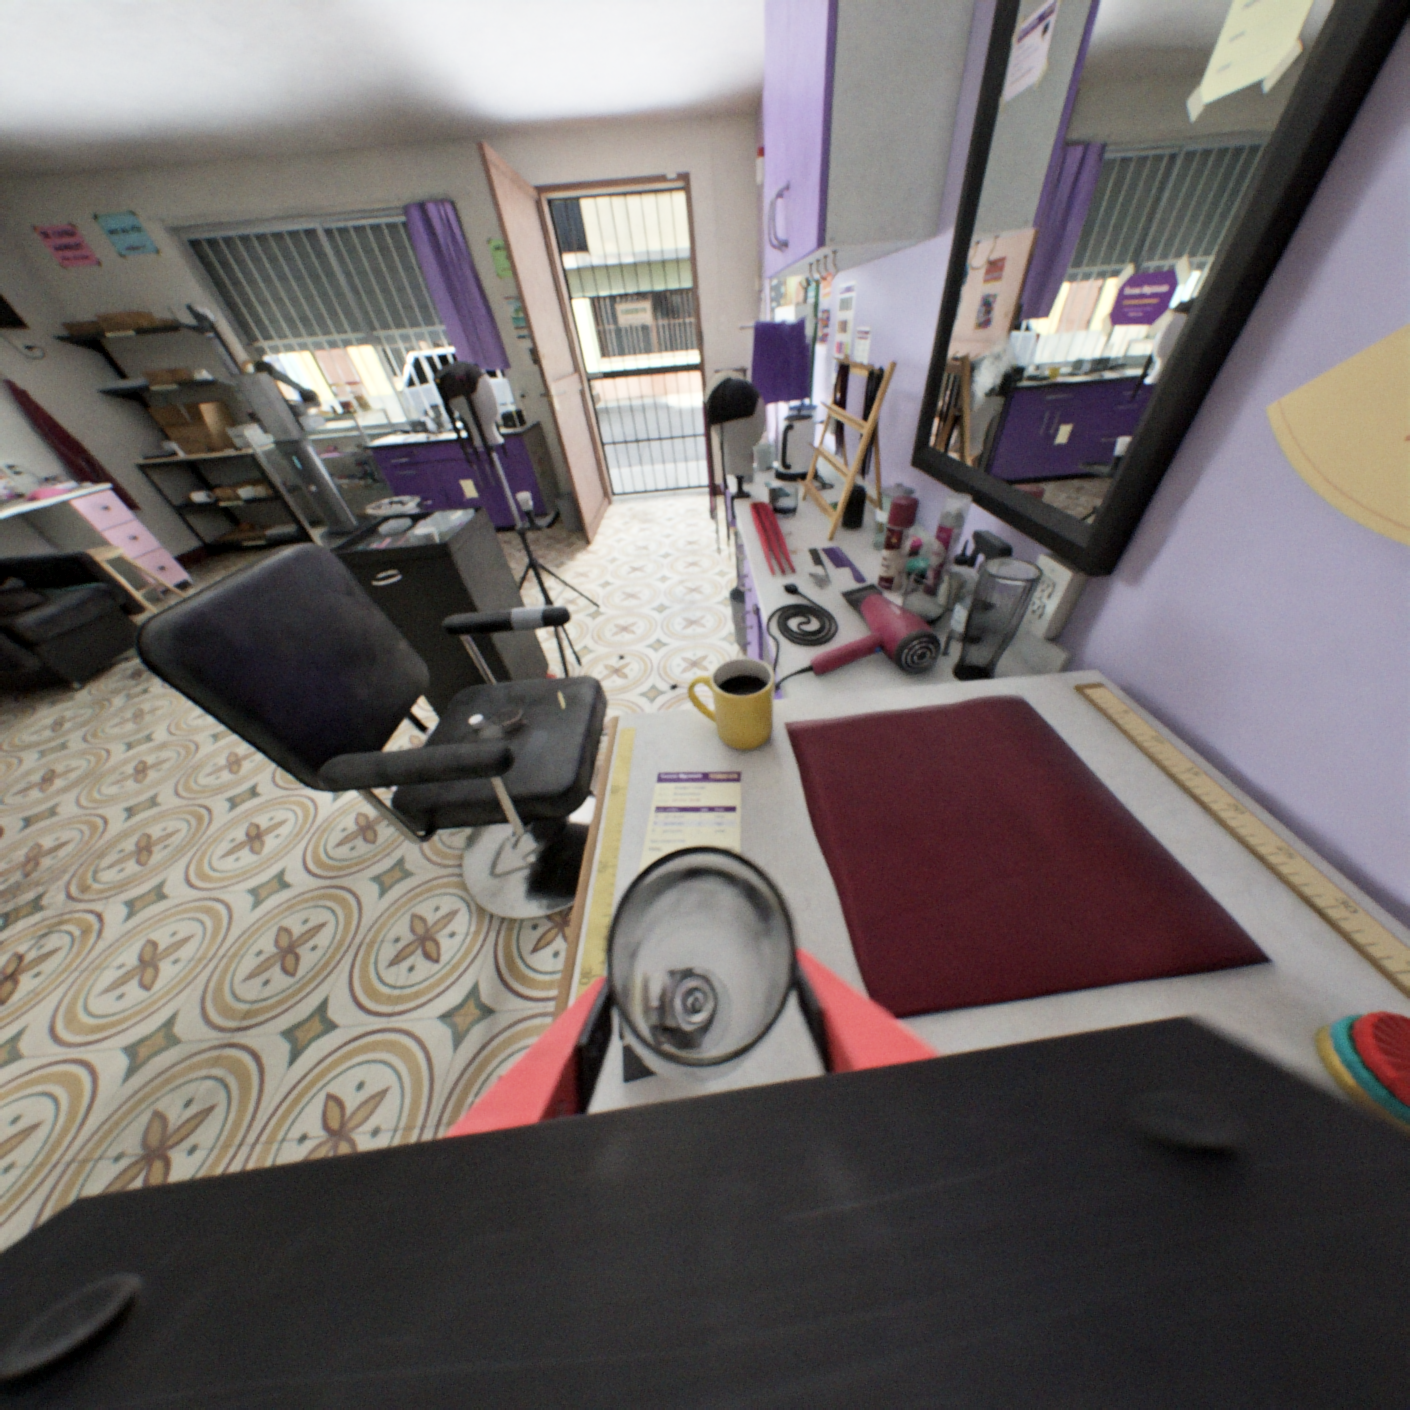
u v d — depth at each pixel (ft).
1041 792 1.566
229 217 9.787
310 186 9.577
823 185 3.012
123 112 7.331
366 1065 3.423
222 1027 3.690
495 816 3.433
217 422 11.468
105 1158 3.121
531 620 4.112
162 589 10.739
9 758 6.568
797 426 5.446
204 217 9.763
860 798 1.628
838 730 1.903
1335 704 1.347
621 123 9.281
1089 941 1.223
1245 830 1.425
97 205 9.557
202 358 11.275
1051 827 1.470
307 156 9.314
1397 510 1.117
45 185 9.338
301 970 3.992
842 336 5.345
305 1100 3.287
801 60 3.133
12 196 9.404
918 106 2.817
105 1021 3.785
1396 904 1.260
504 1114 0.260
